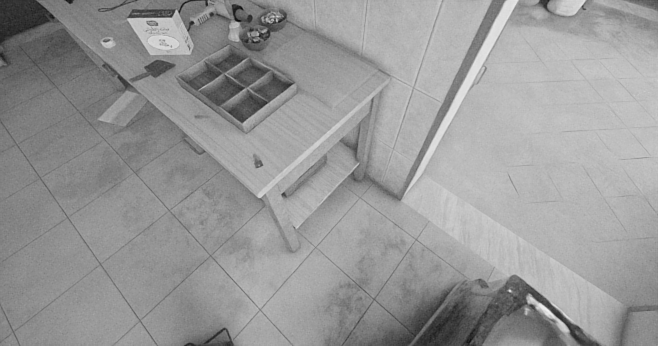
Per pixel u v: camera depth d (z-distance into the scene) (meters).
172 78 1.020
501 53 2.445
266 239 1.503
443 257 1.468
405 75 1.004
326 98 0.979
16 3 2.372
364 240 1.510
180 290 1.357
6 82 2.128
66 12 1.245
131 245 1.471
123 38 1.151
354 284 1.387
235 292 1.357
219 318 1.295
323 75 1.045
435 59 0.881
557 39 2.578
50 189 1.641
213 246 1.477
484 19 0.711
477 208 1.626
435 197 1.660
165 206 1.596
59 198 1.611
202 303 1.328
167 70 1.029
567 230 1.563
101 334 1.252
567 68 2.349
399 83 1.048
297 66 1.039
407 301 1.350
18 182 1.662
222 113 0.892
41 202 1.595
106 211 1.573
